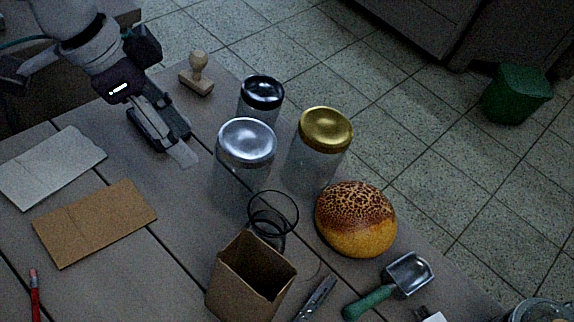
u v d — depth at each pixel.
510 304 1.544
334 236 0.604
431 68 2.259
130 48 0.356
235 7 2.212
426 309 0.591
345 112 1.935
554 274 1.660
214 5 2.186
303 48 2.135
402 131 1.941
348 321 0.578
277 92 0.674
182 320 0.535
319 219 0.620
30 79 0.395
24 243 0.549
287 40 2.145
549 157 2.046
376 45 2.275
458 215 1.729
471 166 1.904
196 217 0.619
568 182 1.974
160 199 0.624
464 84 2.238
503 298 1.553
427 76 2.212
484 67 2.364
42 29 0.325
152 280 0.555
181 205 0.625
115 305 0.529
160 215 0.609
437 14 2.075
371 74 2.128
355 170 1.753
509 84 1.962
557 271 1.671
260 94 0.663
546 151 2.067
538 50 2.194
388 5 2.219
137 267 0.561
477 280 1.573
